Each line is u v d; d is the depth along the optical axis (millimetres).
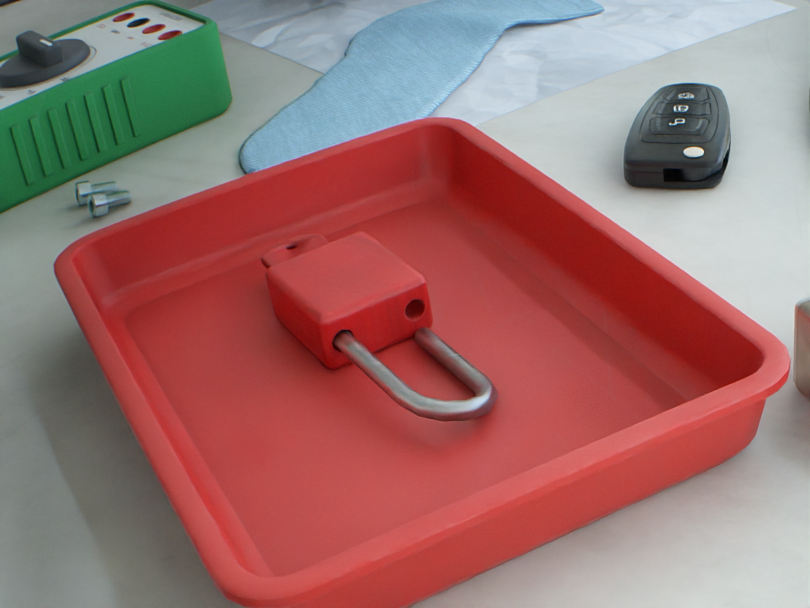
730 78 559
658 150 475
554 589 324
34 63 518
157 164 532
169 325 421
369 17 653
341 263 403
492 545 318
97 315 379
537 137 520
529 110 542
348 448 364
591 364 388
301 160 450
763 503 344
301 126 540
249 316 421
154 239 432
